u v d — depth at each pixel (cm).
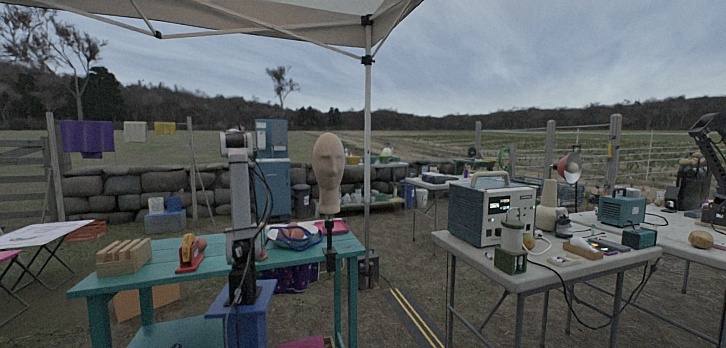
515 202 123.3
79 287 87.2
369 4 205.0
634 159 1332.8
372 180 558.7
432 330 184.9
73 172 388.4
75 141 343.1
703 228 151.0
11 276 254.0
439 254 310.8
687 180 185.6
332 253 112.4
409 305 212.4
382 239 356.5
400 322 194.5
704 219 156.1
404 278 256.4
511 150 500.1
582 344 174.6
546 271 100.0
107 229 387.0
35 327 186.9
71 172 388.5
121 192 409.0
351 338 124.8
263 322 82.4
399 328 188.3
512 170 500.8
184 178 435.7
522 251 97.6
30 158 377.2
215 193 452.6
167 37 171.2
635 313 206.4
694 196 188.1
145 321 124.7
